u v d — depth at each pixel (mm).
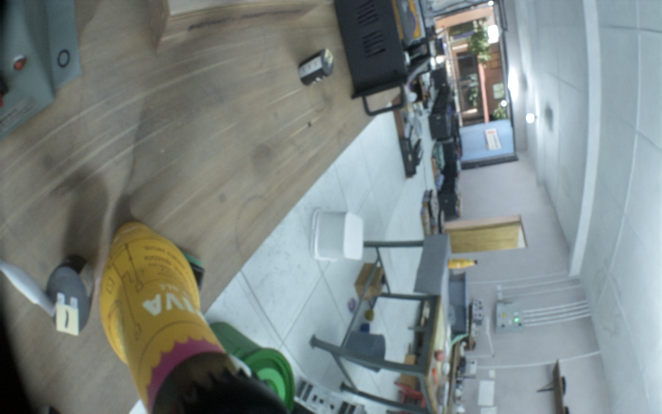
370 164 2385
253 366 575
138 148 130
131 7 111
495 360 2667
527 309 3040
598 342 1923
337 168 1830
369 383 1892
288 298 1208
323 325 1451
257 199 261
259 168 268
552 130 4211
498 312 3126
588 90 2118
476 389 2457
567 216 3581
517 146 7027
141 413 337
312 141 372
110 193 101
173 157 164
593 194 2460
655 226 1054
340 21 468
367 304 2042
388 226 2670
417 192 3978
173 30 136
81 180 75
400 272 2902
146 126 138
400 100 3194
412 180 3753
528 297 3196
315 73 338
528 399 1999
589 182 2444
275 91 302
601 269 2134
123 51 110
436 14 6482
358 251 1468
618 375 1263
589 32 1869
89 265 73
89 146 83
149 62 138
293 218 1336
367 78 494
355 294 1876
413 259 3461
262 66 281
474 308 3347
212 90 209
